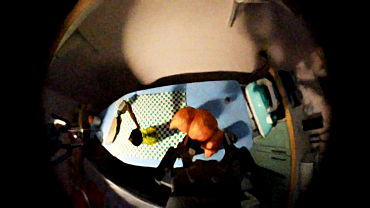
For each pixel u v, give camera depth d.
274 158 0.409
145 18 0.208
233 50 0.394
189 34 0.311
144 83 0.633
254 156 0.730
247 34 0.277
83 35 0.128
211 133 0.124
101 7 0.093
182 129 0.148
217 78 0.690
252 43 0.321
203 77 0.664
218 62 0.500
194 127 0.131
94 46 0.207
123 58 0.354
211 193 0.052
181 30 0.289
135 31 0.245
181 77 0.637
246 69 0.559
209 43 0.362
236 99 0.362
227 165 0.072
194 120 0.135
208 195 0.051
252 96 0.327
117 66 0.389
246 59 0.452
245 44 0.339
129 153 0.298
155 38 0.305
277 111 0.739
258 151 0.668
